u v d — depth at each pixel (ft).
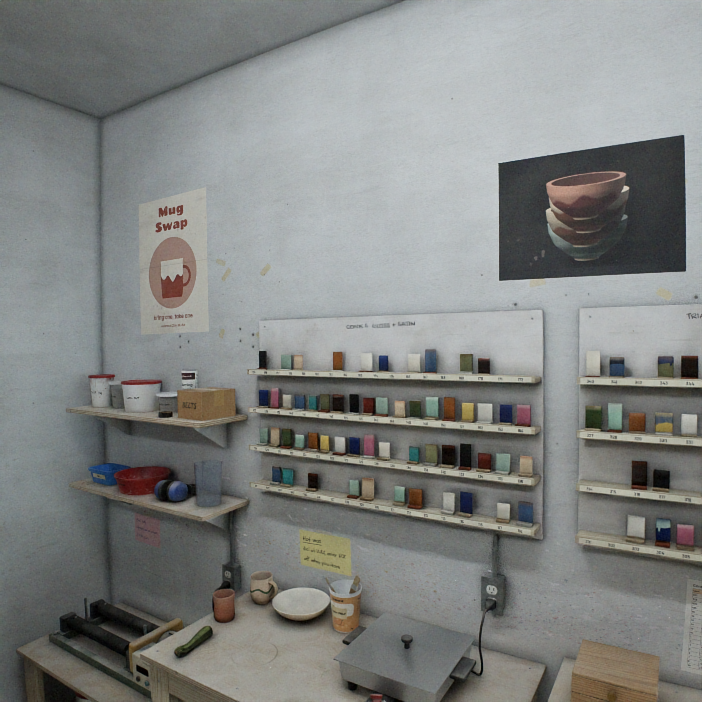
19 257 7.679
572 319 4.964
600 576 4.871
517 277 5.222
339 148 6.277
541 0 5.011
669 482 4.514
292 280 6.688
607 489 4.550
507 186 5.247
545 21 5.000
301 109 6.556
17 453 7.656
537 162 5.087
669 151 4.489
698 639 4.439
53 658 7.076
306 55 6.499
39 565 7.901
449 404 5.464
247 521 7.193
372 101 6.027
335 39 6.270
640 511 4.640
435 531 5.748
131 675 6.571
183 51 6.751
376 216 6.038
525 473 5.070
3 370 7.495
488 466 5.266
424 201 5.725
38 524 7.905
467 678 4.957
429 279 5.718
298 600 6.443
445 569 5.695
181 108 7.703
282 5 5.840
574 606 4.997
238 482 7.261
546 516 5.127
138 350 8.328
